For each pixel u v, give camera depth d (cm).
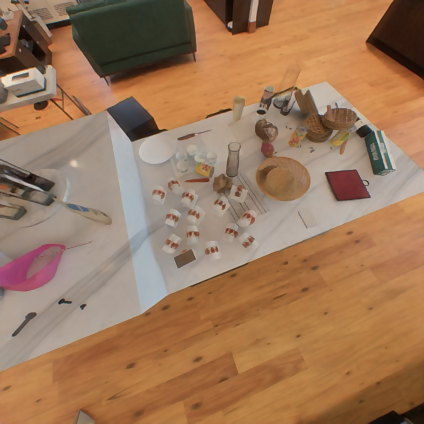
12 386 122.3
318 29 289.3
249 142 90.8
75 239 51.7
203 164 77.7
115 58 227.2
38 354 40.7
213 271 66.2
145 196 81.2
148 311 136.3
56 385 121.1
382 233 150.2
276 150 87.7
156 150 91.2
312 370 116.7
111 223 53.0
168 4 199.7
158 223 75.4
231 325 129.5
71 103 247.0
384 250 144.6
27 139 70.1
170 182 75.0
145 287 49.6
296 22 302.5
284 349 122.1
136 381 119.6
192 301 137.4
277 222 72.5
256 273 143.0
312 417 107.8
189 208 77.4
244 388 115.0
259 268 144.4
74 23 187.4
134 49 226.0
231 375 118.0
